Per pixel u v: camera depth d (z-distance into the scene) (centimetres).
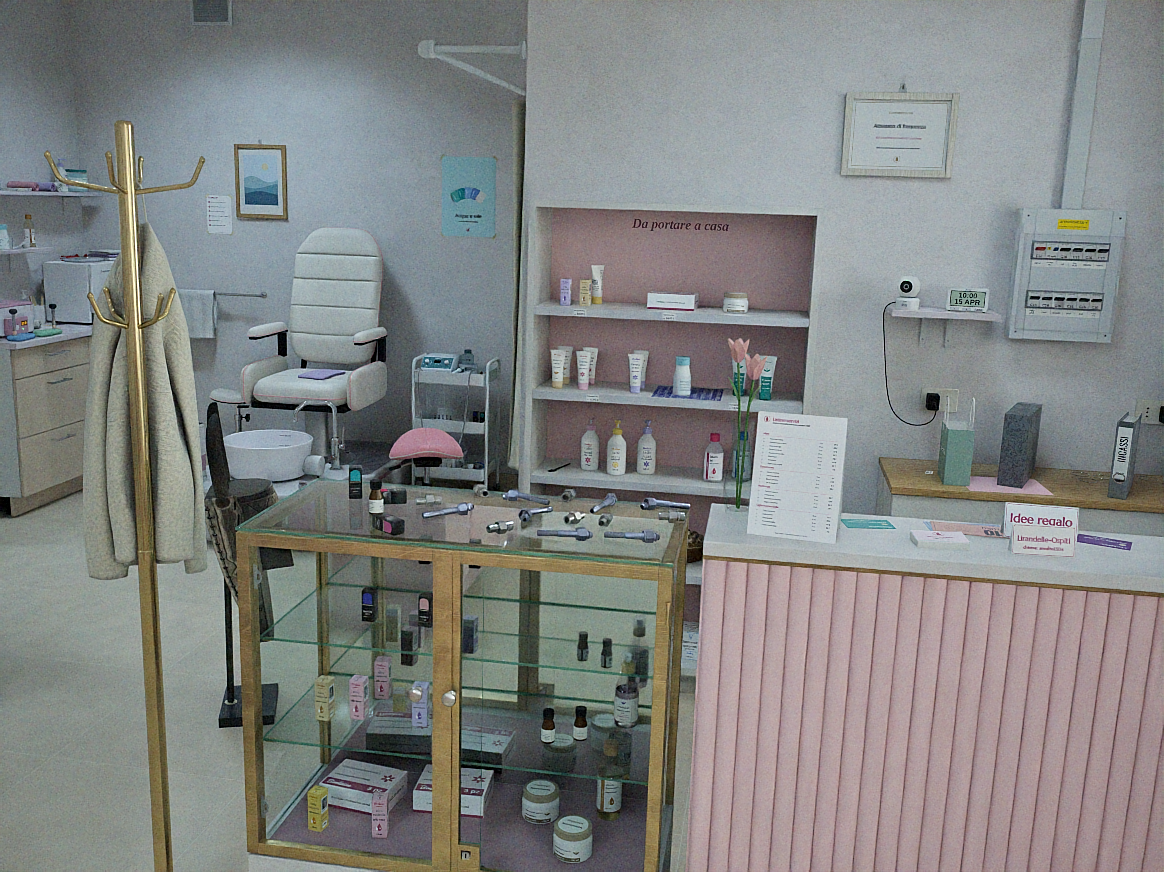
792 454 185.8
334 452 538.7
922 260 351.7
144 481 222.7
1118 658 176.7
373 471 561.4
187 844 274.7
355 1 584.1
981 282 350.0
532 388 354.2
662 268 365.0
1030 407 338.6
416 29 581.6
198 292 624.1
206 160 615.9
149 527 225.0
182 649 390.6
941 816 187.3
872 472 367.9
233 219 620.2
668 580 188.4
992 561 176.7
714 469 355.1
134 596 439.6
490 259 599.5
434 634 198.0
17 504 540.3
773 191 355.3
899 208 349.7
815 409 367.0
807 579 183.0
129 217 211.7
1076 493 324.9
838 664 184.8
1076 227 335.1
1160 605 174.4
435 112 588.7
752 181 355.8
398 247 607.0
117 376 221.6
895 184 348.5
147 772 307.9
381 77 589.9
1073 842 184.3
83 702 348.3
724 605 186.9
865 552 179.3
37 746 320.2
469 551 193.9
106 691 356.4
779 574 183.4
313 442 576.2
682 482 355.7
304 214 612.5
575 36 356.2
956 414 359.5
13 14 567.9
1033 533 180.6
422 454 532.0
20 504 542.5
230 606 337.0
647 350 371.3
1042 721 181.0
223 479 318.7
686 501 379.5
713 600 186.3
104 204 631.7
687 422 373.9
